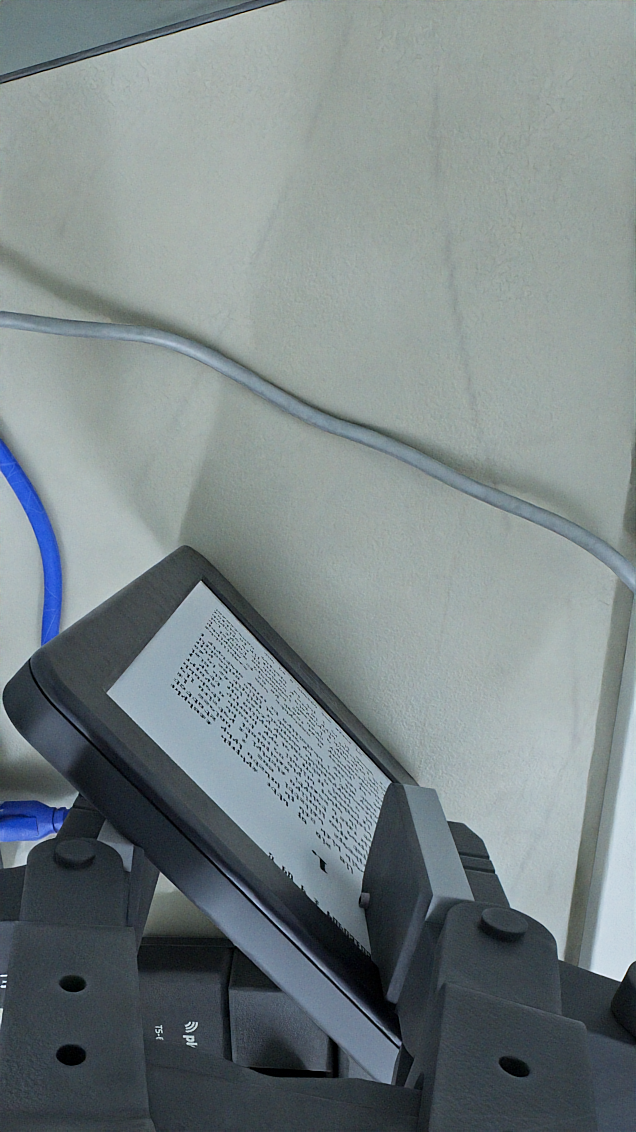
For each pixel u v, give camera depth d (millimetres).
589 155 184
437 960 91
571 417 205
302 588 238
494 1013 73
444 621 232
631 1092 87
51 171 210
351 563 232
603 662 227
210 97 196
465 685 238
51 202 212
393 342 207
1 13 252
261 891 107
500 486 215
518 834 253
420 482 219
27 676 104
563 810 246
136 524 242
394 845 121
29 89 203
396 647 239
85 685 107
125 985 74
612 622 222
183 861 107
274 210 202
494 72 182
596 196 186
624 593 218
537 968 88
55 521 247
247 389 220
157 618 155
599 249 190
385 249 200
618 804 232
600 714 233
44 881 98
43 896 95
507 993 84
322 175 197
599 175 185
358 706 249
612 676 228
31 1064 65
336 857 144
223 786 125
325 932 112
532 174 187
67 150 207
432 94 186
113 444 234
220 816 111
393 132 190
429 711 244
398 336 206
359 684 246
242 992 261
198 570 217
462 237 195
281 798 143
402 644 238
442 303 201
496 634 230
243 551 238
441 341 205
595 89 179
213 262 209
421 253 198
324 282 205
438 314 203
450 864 108
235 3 264
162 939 293
